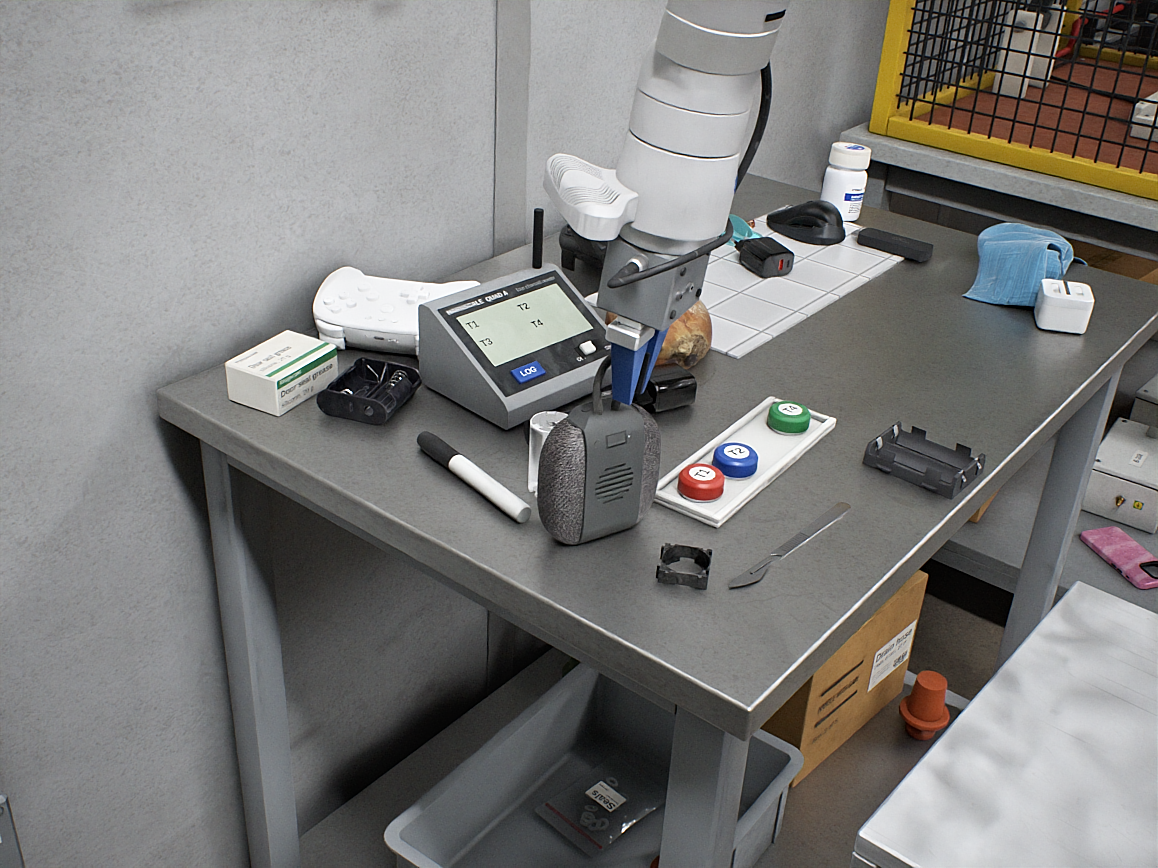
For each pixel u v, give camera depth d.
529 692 1.673
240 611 1.181
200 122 1.035
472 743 1.585
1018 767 0.717
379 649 1.487
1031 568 1.539
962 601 2.197
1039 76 2.096
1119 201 1.643
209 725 1.299
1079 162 1.688
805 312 1.267
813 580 0.872
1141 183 1.647
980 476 1.006
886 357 1.191
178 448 1.137
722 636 0.813
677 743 0.852
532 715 1.462
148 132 0.999
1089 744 0.736
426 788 1.515
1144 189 1.647
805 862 1.443
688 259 0.751
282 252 1.153
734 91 0.716
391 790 1.509
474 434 1.027
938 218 2.435
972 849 0.662
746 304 1.277
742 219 1.409
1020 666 0.795
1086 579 1.961
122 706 1.193
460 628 1.609
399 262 1.281
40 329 0.985
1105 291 1.362
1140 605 1.908
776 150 1.829
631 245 0.775
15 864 1.065
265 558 1.176
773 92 1.763
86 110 0.951
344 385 1.076
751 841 1.389
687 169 0.736
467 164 1.311
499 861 1.419
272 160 1.107
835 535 0.922
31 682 1.098
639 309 0.791
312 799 1.486
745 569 0.880
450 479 0.965
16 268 0.951
